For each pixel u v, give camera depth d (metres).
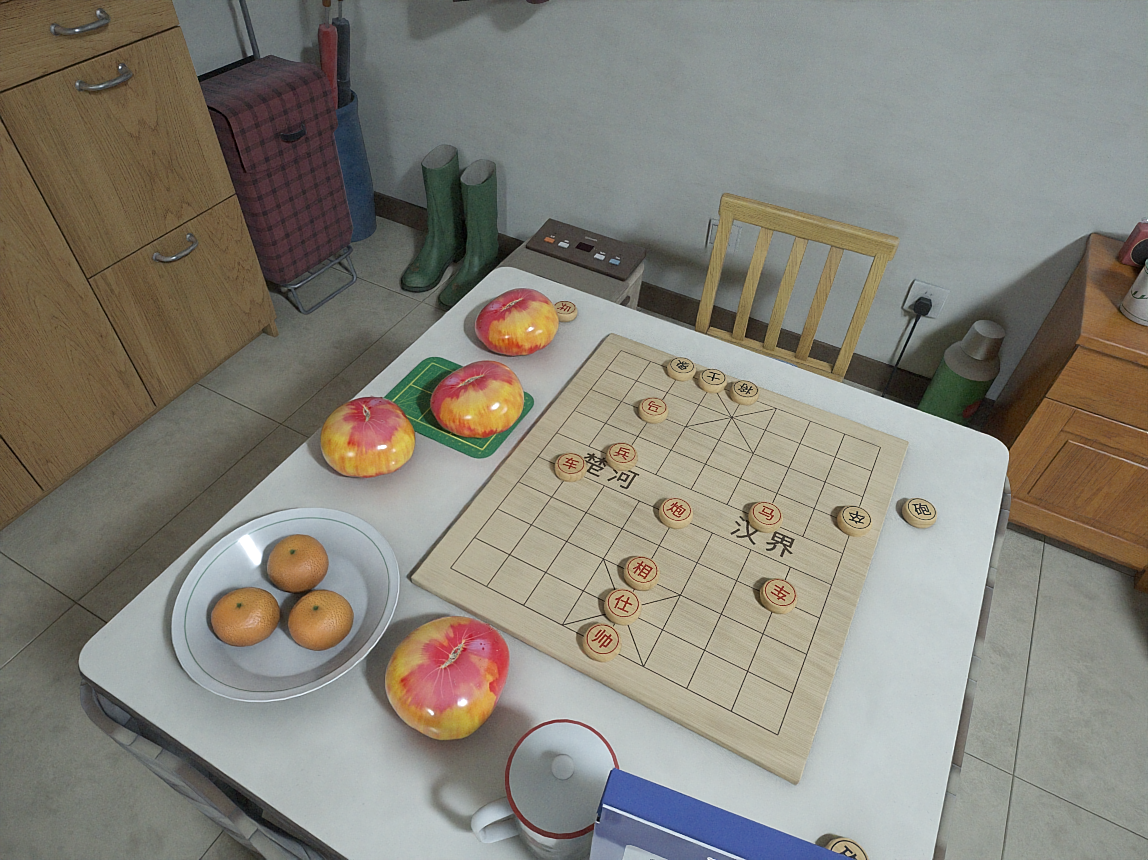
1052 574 1.690
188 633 0.720
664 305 2.267
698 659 0.740
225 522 0.849
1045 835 1.311
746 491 0.889
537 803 0.559
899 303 1.906
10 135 1.349
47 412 1.607
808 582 0.805
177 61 1.576
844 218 1.832
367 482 0.895
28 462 1.610
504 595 0.782
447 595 0.780
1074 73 1.424
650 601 0.783
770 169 1.843
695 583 0.800
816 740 0.700
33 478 1.644
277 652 0.735
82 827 1.271
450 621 0.713
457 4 1.966
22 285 1.463
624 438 0.941
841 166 1.755
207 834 1.271
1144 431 1.403
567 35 1.874
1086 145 1.490
